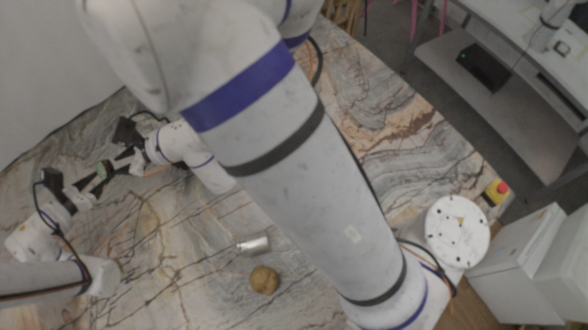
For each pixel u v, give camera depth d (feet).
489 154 6.139
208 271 2.462
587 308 2.265
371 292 1.173
